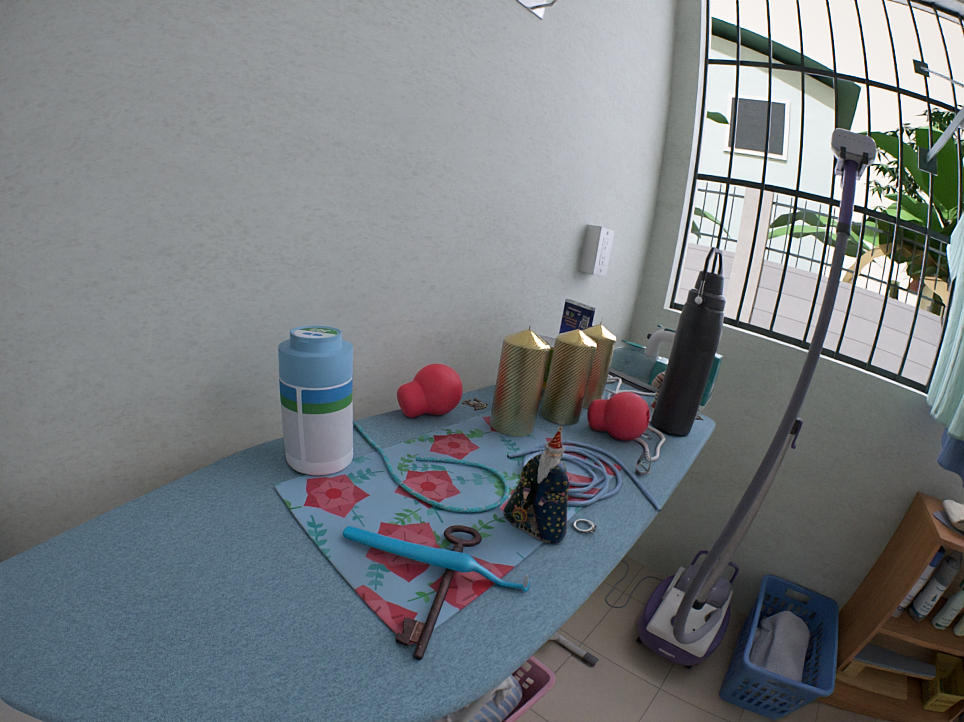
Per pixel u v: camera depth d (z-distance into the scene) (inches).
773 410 40.56
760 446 41.84
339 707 6.13
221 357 15.53
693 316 22.60
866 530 31.36
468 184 23.94
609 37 30.01
